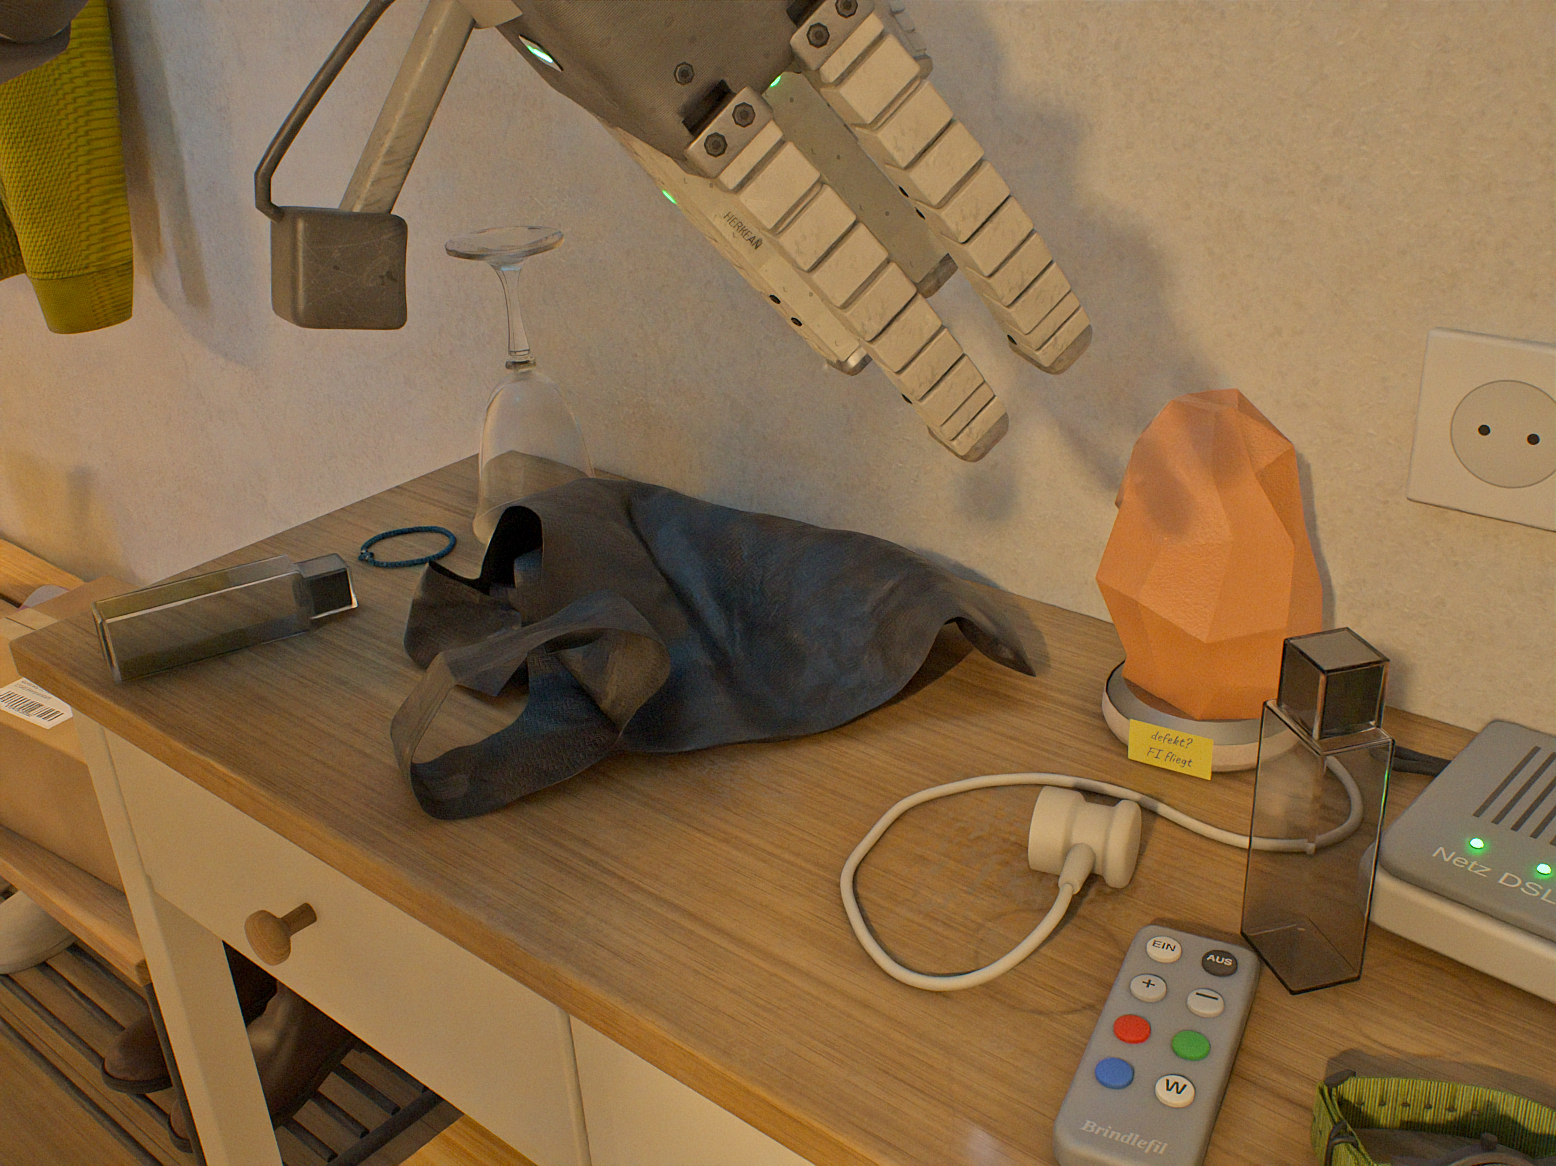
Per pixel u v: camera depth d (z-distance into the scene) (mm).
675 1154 651
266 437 1437
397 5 1083
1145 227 771
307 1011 1479
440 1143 1158
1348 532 761
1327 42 680
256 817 764
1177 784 714
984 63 796
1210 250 753
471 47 1049
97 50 1297
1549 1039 557
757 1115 563
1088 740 752
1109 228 784
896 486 945
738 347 989
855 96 315
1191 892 643
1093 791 711
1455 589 736
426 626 845
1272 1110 534
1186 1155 498
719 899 655
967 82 807
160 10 1284
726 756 756
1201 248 756
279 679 850
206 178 1335
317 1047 1490
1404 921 599
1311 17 681
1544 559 703
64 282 1321
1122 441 827
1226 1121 531
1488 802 627
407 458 1293
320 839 724
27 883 1287
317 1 1141
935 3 801
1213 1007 555
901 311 342
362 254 314
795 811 711
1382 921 606
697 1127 631
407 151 317
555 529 792
